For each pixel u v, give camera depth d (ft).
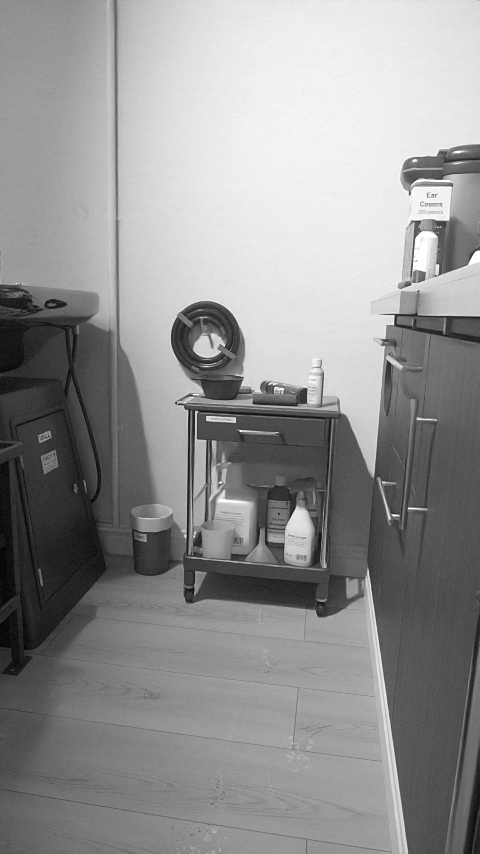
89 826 3.114
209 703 4.142
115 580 5.969
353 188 5.509
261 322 5.891
